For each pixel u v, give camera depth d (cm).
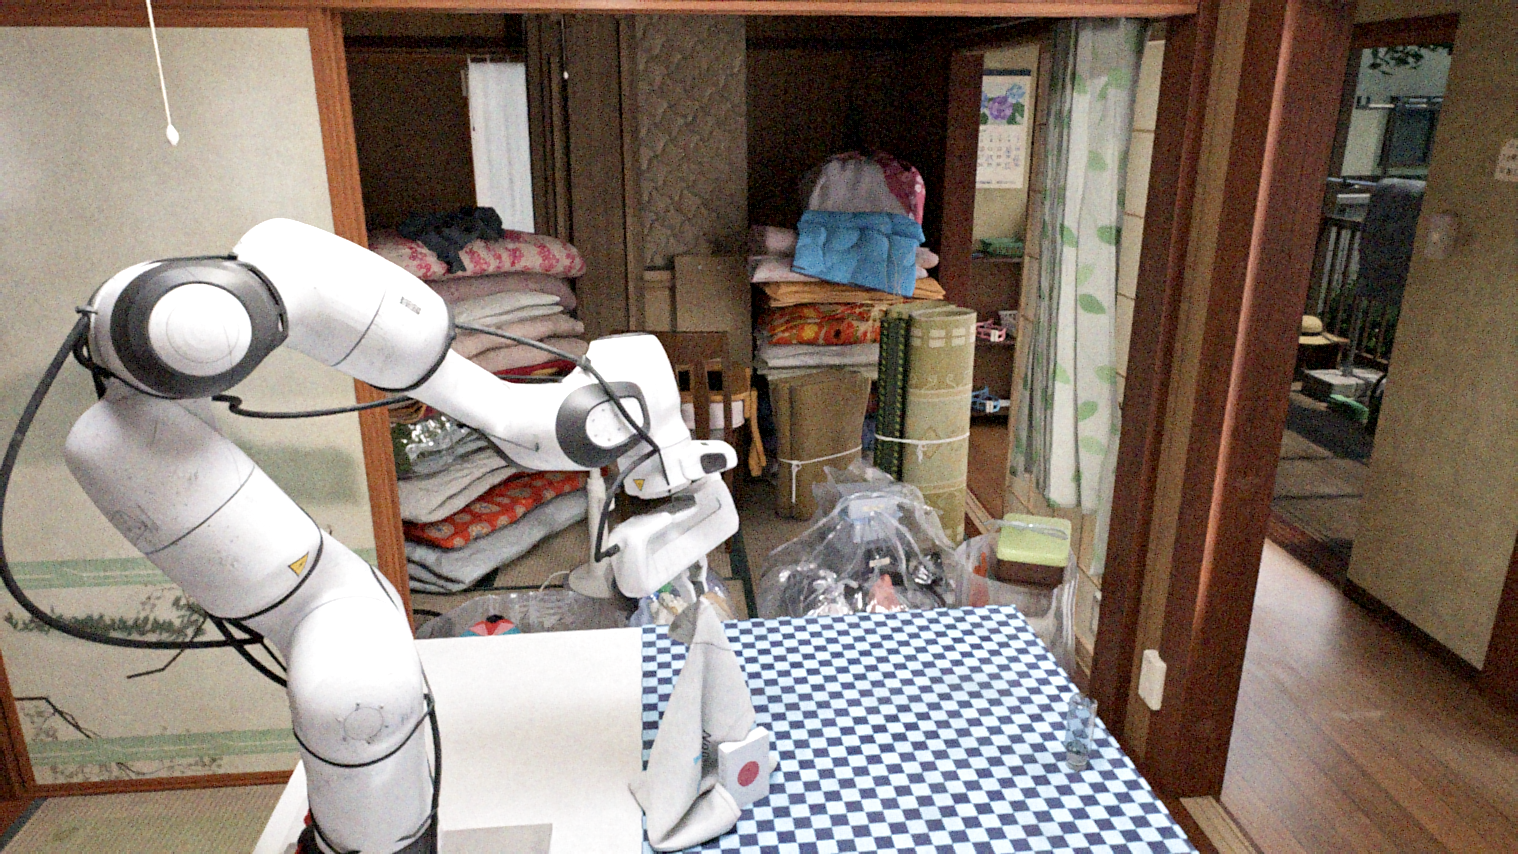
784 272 391.2
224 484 80.7
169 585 225.0
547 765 131.5
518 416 107.9
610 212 434.2
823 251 389.8
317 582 91.0
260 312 77.4
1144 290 232.5
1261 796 236.6
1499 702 271.7
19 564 220.3
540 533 352.9
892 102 474.4
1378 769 246.1
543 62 429.1
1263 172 190.9
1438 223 284.6
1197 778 234.5
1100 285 243.0
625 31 422.8
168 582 224.8
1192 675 225.3
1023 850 116.4
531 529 353.1
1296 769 246.1
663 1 195.9
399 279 89.8
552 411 102.9
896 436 347.5
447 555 330.1
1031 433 283.7
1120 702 256.2
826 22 460.6
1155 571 239.5
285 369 212.5
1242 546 216.1
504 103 453.6
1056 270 250.4
